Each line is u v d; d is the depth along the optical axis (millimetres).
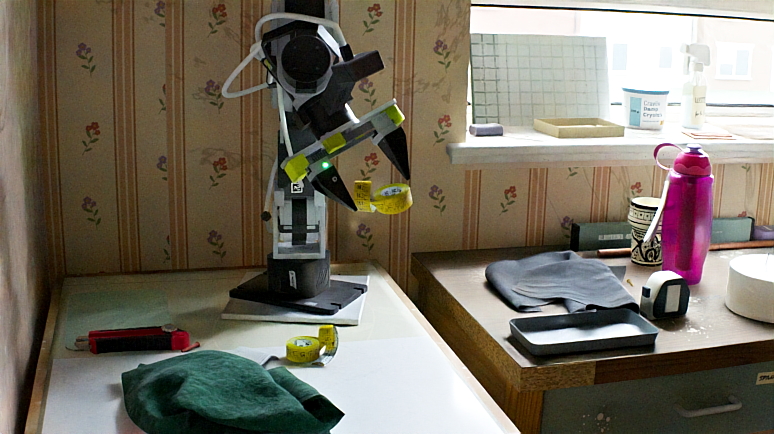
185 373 1116
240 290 1494
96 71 1556
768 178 1962
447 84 1724
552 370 1292
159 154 1621
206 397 1074
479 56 1941
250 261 1712
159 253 1664
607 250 1775
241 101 1636
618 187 1869
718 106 2131
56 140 1567
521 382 1284
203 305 1476
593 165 1845
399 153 1183
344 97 1143
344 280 1585
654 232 1643
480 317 1461
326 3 1184
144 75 1580
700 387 1404
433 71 1711
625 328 1416
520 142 1777
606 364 1312
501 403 1390
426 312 1742
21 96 1316
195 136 1630
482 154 1743
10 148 1195
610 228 1814
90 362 1239
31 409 1097
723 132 1955
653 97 1948
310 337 1312
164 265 1672
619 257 1781
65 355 1261
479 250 1805
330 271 1659
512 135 1849
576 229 1798
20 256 1258
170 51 1581
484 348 1416
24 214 1324
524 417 1335
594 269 1612
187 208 1658
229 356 1173
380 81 1691
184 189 1648
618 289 1546
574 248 1807
